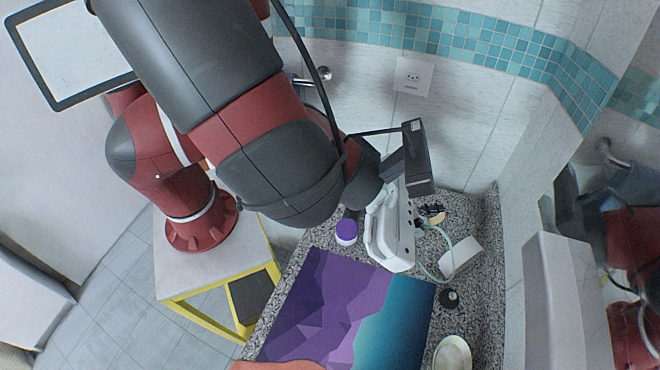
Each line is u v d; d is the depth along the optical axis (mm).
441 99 555
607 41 241
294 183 170
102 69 285
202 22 110
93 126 1155
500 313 387
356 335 434
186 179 465
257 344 418
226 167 153
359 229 610
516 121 511
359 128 701
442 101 557
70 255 1103
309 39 568
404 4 443
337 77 616
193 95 124
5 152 698
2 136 672
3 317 642
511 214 495
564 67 365
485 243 555
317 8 508
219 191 650
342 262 547
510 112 504
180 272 509
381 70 562
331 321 454
